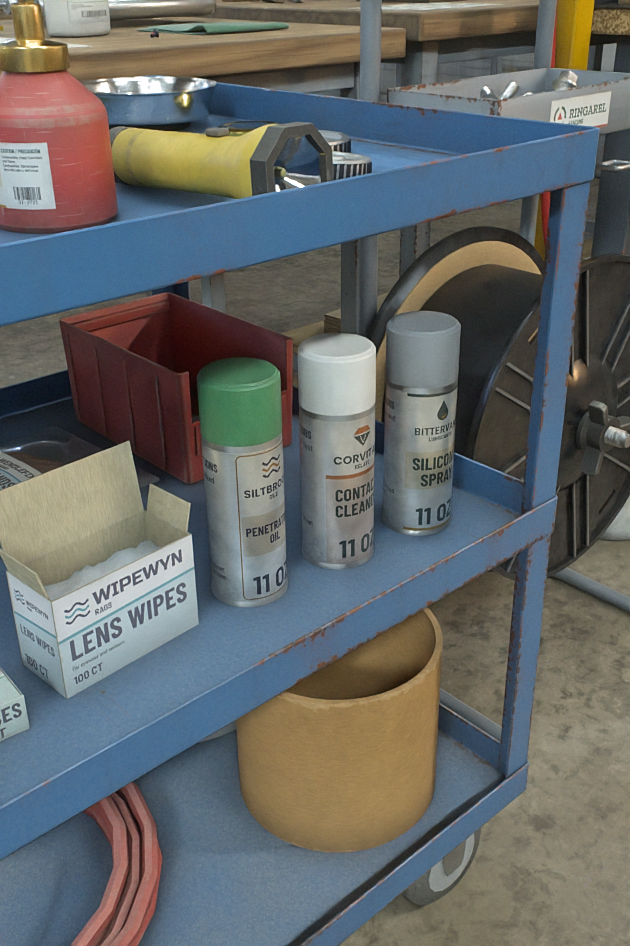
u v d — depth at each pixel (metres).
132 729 0.698
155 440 1.040
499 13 1.700
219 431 0.758
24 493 0.725
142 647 0.769
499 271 1.362
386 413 0.898
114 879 0.929
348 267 1.724
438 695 1.014
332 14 1.716
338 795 0.971
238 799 1.071
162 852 1.010
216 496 0.789
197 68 1.340
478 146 0.860
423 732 0.990
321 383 0.800
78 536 0.764
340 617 0.753
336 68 1.545
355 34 1.504
